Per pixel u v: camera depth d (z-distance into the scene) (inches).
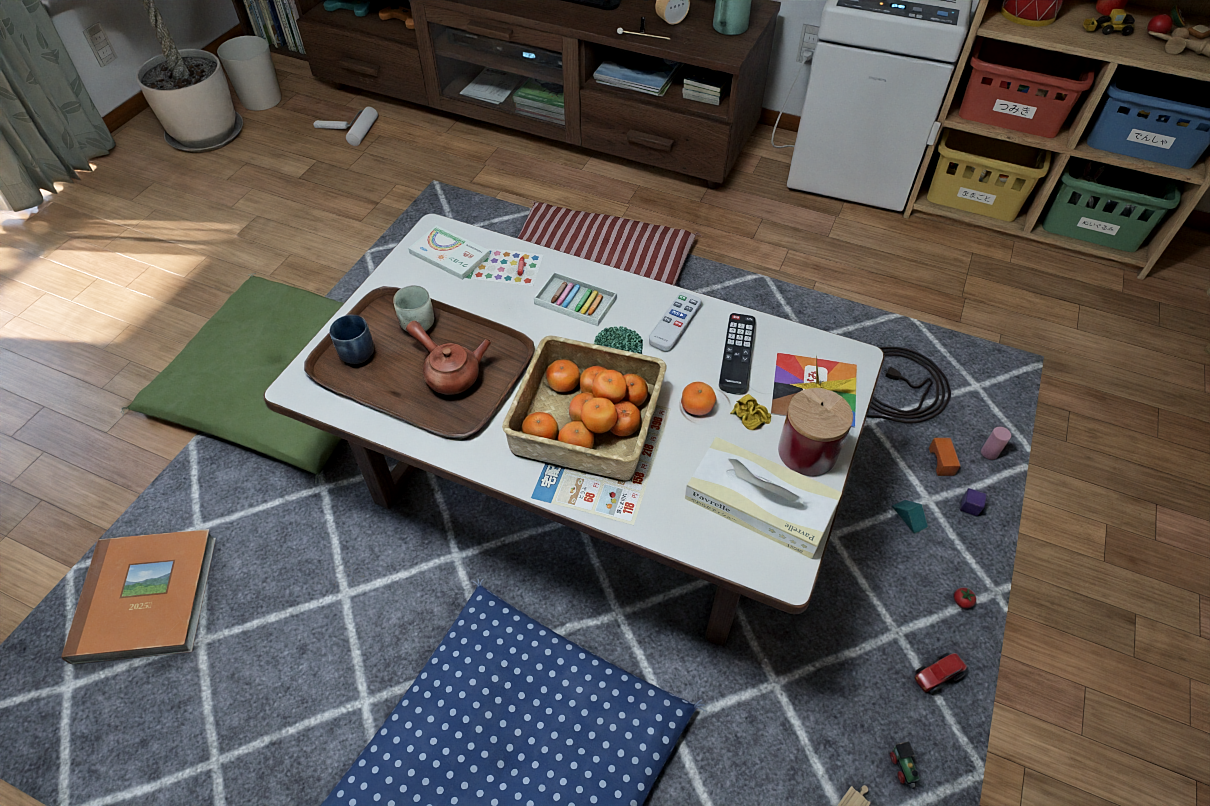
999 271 94.78
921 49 84.74
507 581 70.16
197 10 118.08
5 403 82.32
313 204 102.04
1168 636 67.48
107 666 65.47
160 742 61.87
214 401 78.78
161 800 59.36
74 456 78.34
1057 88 83.57
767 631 67.44
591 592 69.53
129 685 64.53
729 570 52.92
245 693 64.17
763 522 53.27
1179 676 65.42
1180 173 83.96
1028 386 83.78
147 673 65.13
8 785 60.16
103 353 86.53
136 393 83.17
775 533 53.46
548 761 58.80
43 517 74.18
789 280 93.75
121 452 78.64
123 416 81.34
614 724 60.10
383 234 98.44
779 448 58.00
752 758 61.27
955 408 81.98
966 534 73.11
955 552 71.99
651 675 65.13
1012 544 72.60
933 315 90.34
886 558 71.61
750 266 95.20
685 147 98.40
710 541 54.23
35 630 67.32
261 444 76.47
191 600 67.24
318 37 109.41
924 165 94.62
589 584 69.99
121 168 106.52
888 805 59.29
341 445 78.97
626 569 70.88
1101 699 64.27
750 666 65.61
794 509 53.65
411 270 70.45
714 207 101.89
